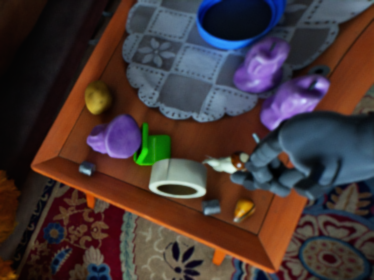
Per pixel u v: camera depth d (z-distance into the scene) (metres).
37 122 1.097
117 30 0.925
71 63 1.164
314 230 1.070
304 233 1.075
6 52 1.058
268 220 0.673
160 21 0.891
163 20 0.890
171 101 0.811
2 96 1.135
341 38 0.746
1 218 0.981
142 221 1.242
